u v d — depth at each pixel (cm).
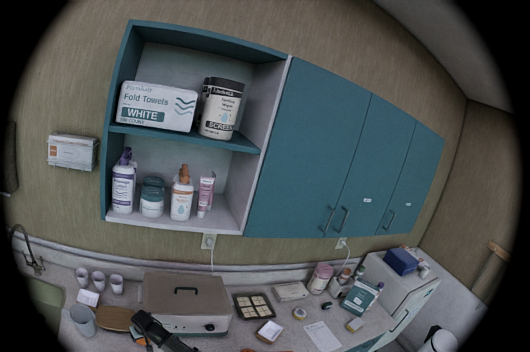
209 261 122.5
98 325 65.3
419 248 205.7
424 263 146.9
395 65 117.3
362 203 98.1
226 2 78.8
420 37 111.1
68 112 71.9
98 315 69.7
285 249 137.3
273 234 87.0
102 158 58.6
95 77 72.0
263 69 84.1
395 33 109.1
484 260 128.1
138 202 79.9
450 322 139.3
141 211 73.0
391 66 116.6
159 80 82.4
